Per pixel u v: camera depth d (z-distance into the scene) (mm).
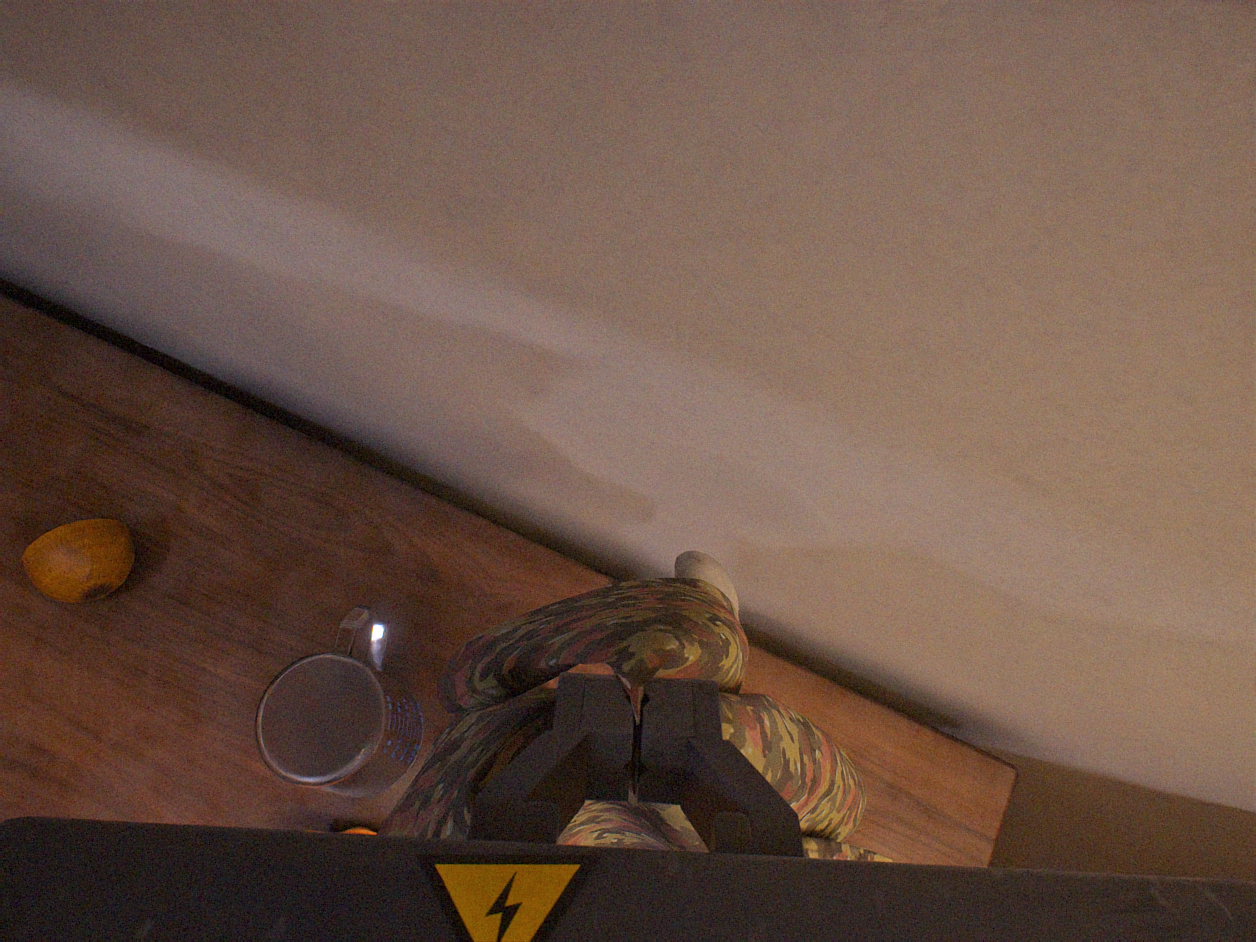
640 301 291
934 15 159
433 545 576
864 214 211
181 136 337
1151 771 478
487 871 131
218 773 530
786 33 177
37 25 312
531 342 357
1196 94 151
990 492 297
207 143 332
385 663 550
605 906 128
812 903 130
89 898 125
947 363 246
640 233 258
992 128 174
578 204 260
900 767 523
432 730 536
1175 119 156
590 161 240
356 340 449
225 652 555
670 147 221
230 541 580
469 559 572
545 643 238
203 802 524
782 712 275
